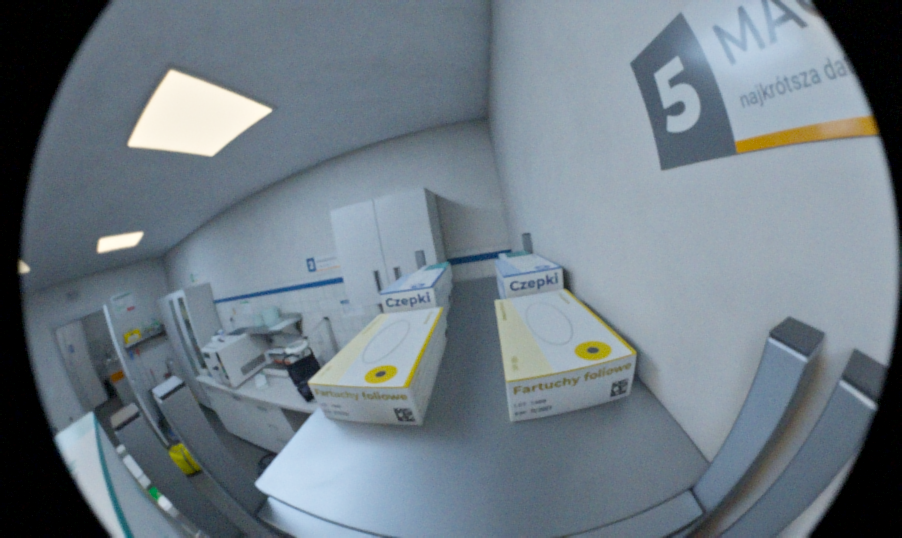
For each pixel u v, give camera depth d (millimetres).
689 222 140
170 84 255
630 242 242
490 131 1508
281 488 135
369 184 1650
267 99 677
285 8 301
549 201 554
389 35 582
